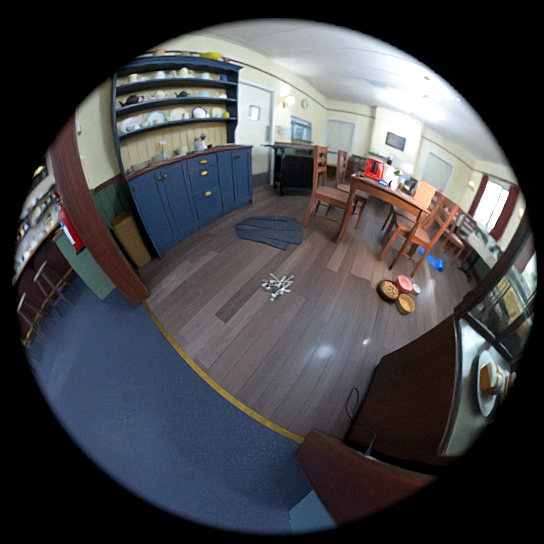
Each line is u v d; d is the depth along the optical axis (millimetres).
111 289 1012
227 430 520
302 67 977
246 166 1679
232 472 334
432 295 1141
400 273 1336
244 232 1623
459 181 1738
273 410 619
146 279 1152
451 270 1480
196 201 1384
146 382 608
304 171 2161
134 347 740
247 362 797
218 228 1701
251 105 1443
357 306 1068
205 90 781
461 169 1449
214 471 320
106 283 943
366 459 168
